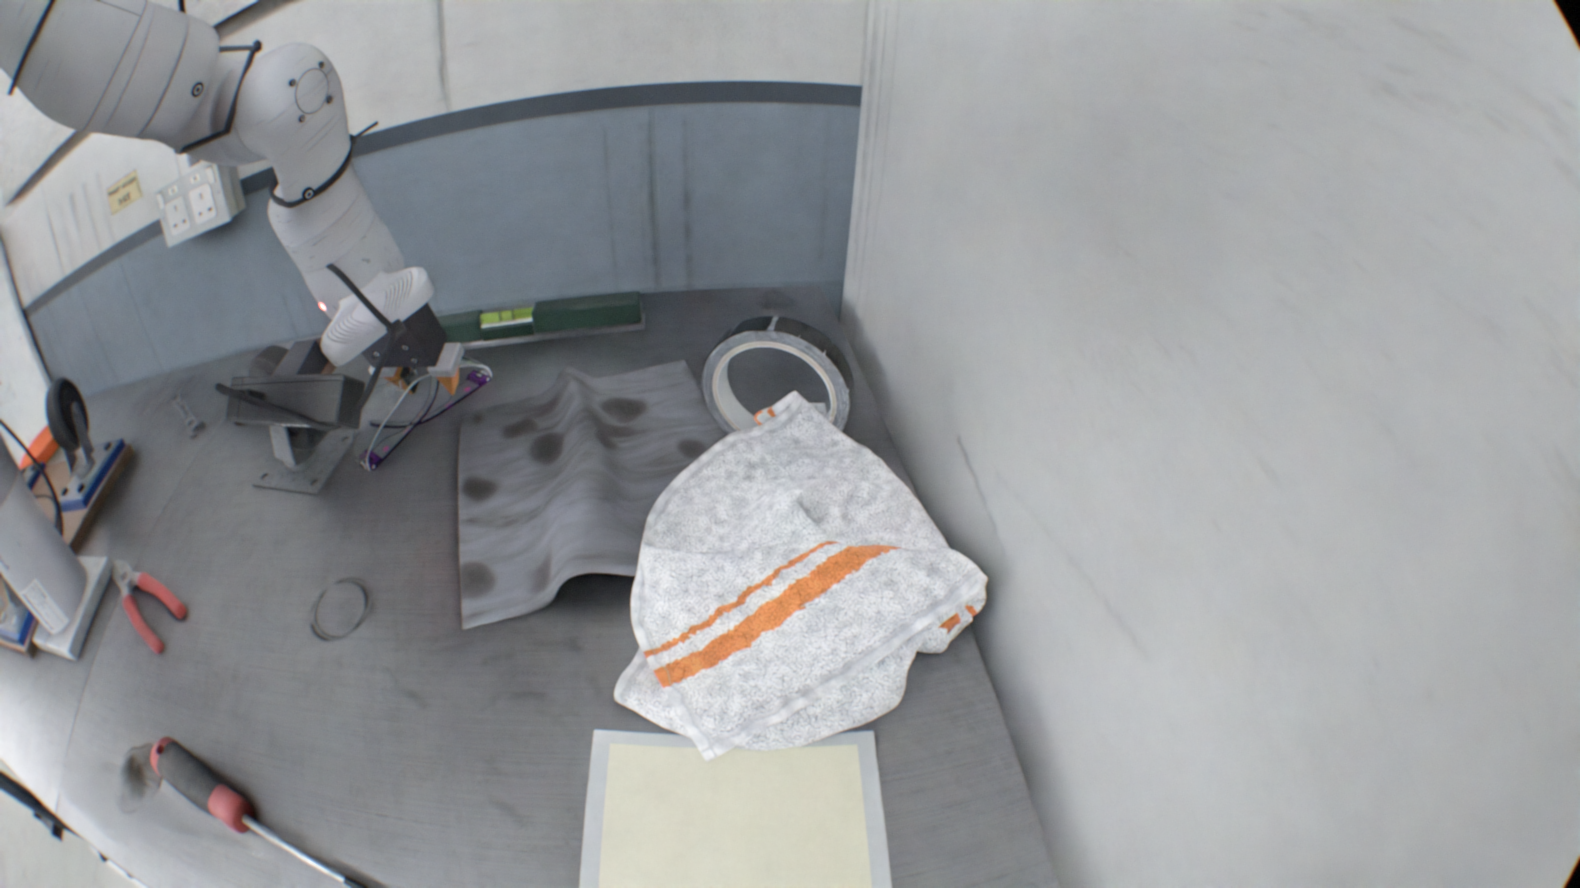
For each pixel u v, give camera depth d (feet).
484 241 1.940
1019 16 0.812
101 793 0.445
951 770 0.892
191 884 0.439
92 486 1.068
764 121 1.823
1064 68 0.740
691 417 1.601
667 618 1.052
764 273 2.235
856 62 1.704
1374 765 0.277
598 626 1.100
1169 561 0.674
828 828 0.799
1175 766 0.607
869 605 1.003
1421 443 0.276
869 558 1.066
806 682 0.907
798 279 2.272
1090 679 0.850
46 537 0.635
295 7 1.078
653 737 0.913
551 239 1.994
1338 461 0.388
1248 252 0.483
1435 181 0.201
